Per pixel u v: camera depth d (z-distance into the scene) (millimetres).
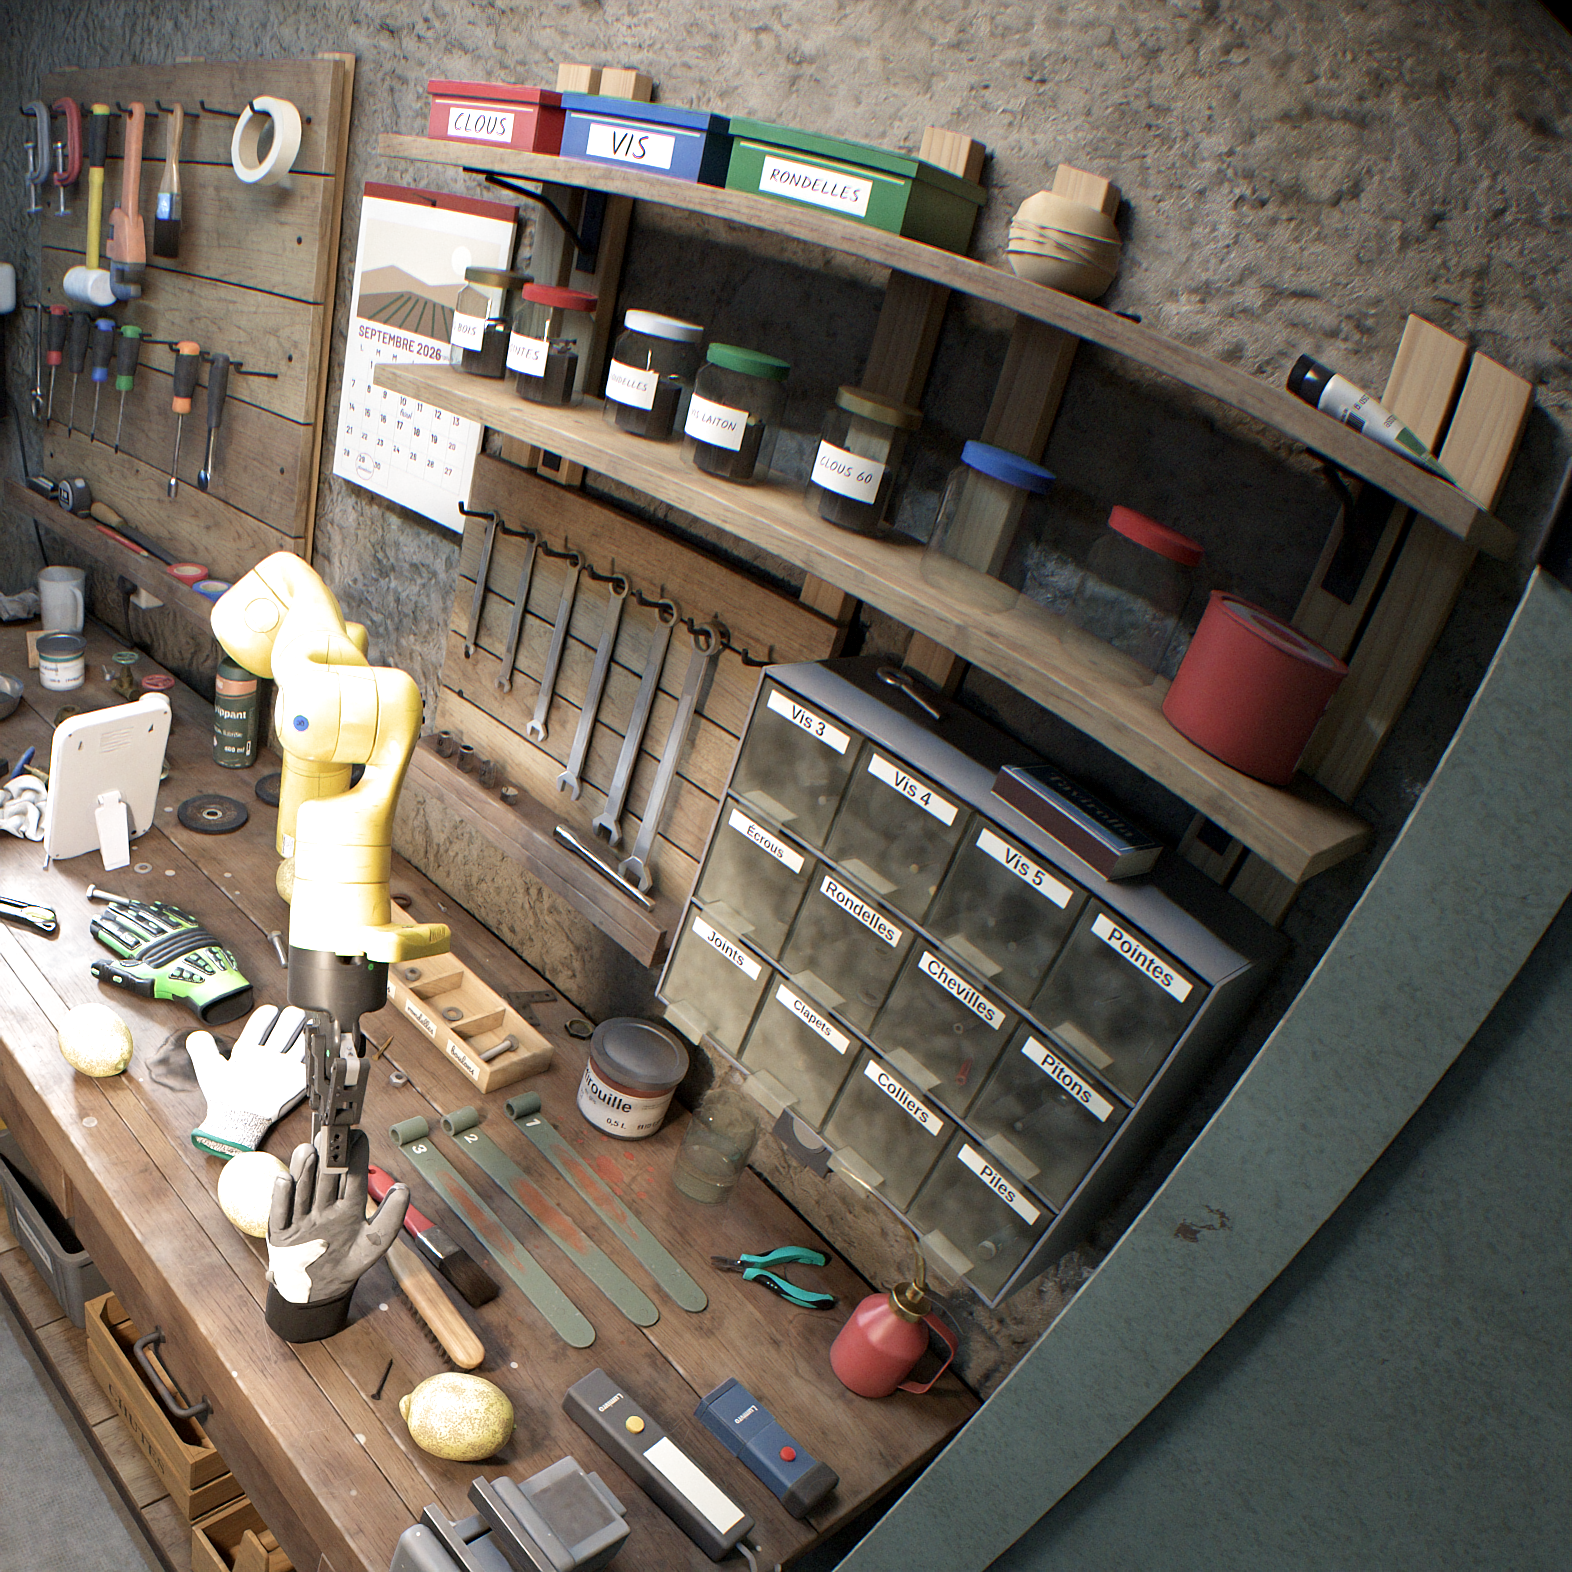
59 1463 2037
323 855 838
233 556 1622
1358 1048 411
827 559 734
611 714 1163
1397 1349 439
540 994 1467
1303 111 369
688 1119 1350
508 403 934
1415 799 573
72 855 1600
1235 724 571
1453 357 383
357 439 1333
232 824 1660
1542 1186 352
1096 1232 954
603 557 1076
